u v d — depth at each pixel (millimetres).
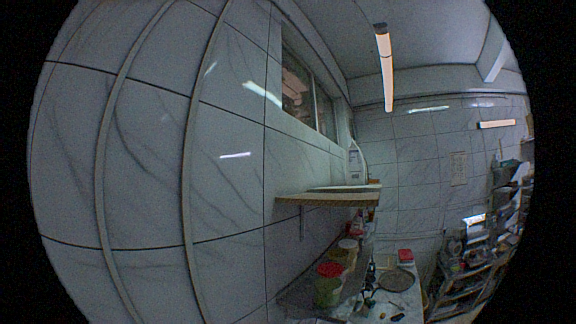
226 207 338
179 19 236
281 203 508
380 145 1785
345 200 356
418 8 572
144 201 195
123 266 123
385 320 477
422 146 1436
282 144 546
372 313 606
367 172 1067
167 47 228
